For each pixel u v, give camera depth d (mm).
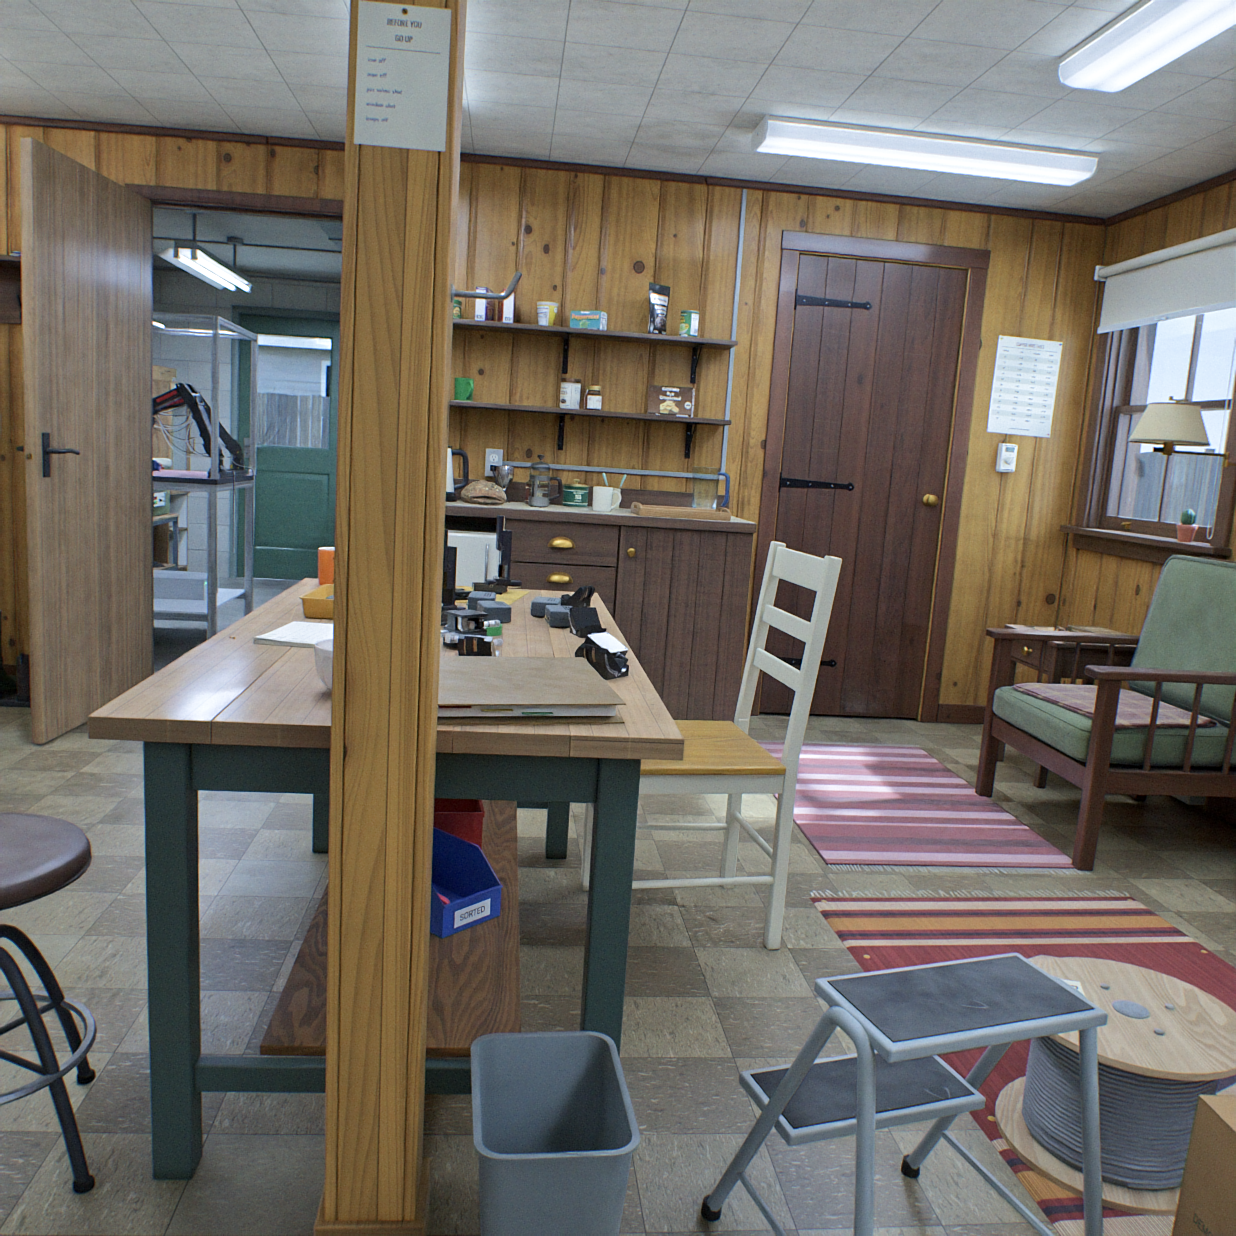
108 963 2179
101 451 3878
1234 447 3654
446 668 1615
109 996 2053
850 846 3153
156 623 6006
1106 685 2985
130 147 4096
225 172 4148
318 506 8057
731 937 2507
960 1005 1277
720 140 3830
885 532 4683
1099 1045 1633
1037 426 4665
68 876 1492
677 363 4459
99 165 4099
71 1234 1433
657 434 4502
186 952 1497
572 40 2980
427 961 1410
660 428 4499
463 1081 1592
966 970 1370
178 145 4112
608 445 4489
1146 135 3420
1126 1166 1647
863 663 4778
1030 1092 1790
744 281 4429
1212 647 3270
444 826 2289
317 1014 1676
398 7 1126
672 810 3392
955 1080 1529
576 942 2429
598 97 3451
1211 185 3813
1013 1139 1764
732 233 4390
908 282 4503
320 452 7986
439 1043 1619
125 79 3532
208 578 5127
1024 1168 1708
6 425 4226
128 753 3593
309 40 3095
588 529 4008
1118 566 4365
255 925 2400
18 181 4074
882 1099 1472
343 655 1242
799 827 3294
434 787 1393
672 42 2947
